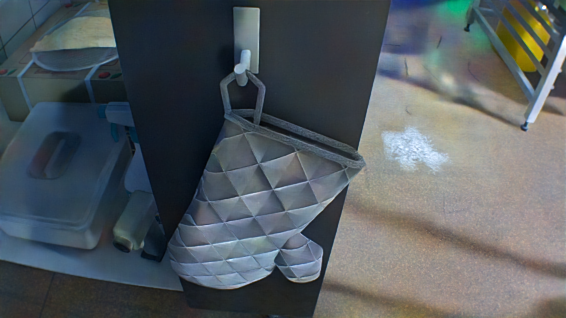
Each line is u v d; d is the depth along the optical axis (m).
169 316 0.823
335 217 0.486
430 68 1.564
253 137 0.359
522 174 1.172
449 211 1.060
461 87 1.486
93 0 1.160
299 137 0.397
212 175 0.394
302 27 0.313
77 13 1.055
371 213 1.047
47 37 0.908
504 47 1.487
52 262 0.676
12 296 0.803
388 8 0.296
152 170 0.442
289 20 0.309
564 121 1.393
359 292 0.887
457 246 0.980
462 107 1.395
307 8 0.301
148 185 0.669
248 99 0.367
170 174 0.445
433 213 1.053
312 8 0.301
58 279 0.854
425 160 1.194
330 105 0.367
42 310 0.793
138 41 0.326
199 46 0.329
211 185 0.403
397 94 1.421
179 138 0.405
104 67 0.858
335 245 0.974
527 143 1.280
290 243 0.467
